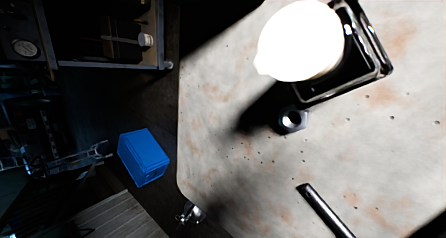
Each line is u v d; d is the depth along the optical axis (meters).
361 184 0.168
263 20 0.190
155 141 2.077
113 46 1.273
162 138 1.986
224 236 1.683
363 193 0.169
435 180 0.136
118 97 2.496
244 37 0.208
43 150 5.247
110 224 2.600
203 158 0.312
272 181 0.232
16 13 0.763
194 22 0.251
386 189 0.157
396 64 0.135
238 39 0.214
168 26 1.477
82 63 1.004
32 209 3.312
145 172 1.747
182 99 0.310
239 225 0.294
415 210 0.148
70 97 4.392
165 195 2.288
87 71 3.085
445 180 0.133
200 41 0.253
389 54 0.136
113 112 2.760
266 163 0.231
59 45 1.954
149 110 2.021
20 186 8.591
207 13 0.233
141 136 2.030
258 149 0.234
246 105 0.229
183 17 0.262
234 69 0.228
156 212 2.620
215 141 0.282
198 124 0.299
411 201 0.148
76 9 2.109
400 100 0.138
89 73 3.042
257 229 0.270
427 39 0.122
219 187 0.303
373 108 0.149
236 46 0.218
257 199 0.255
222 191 0.301
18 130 4.611
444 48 0.119
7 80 6.992
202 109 0.284
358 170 0.167
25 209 3.293
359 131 0.159
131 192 3.138
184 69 0.288
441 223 0.140
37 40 0.859
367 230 0.174
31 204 3.404
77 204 3.540
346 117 0.163
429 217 0.144
